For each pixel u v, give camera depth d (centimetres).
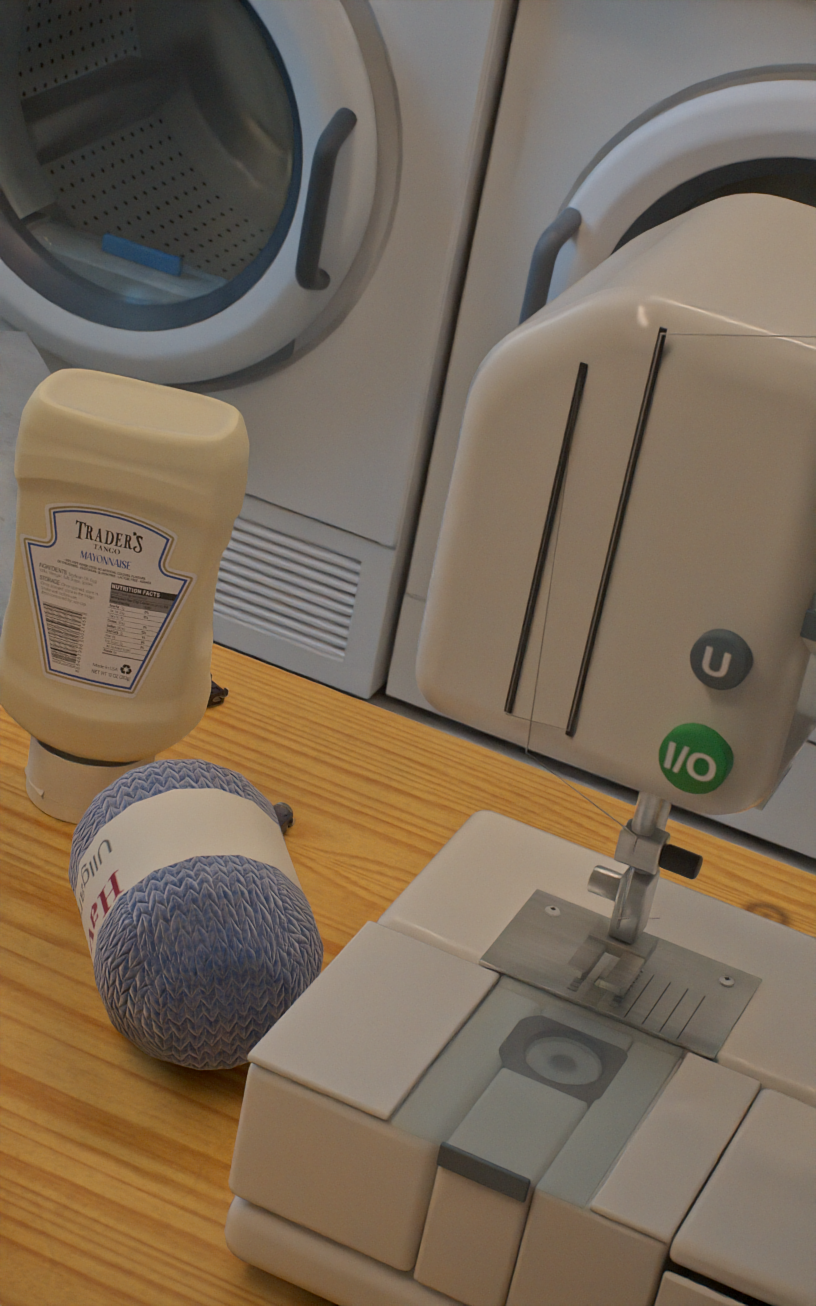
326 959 86.1
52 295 237.5
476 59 216.4
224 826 79.8
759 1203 67.1
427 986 72.7
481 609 65.0
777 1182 67.9
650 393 60.9
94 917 79.4
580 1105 69.7
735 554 61.6
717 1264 65.1
